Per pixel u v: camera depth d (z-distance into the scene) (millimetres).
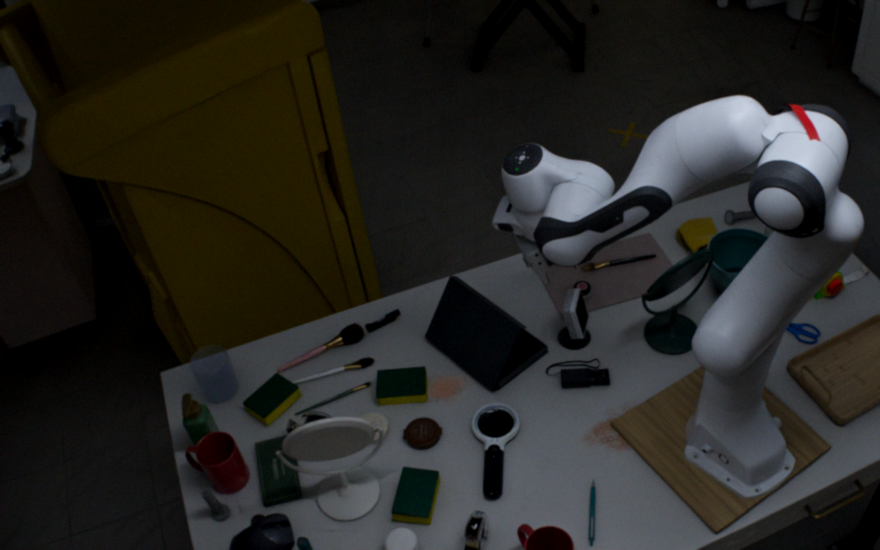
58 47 1878
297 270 2308
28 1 2018
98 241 3299
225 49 1759
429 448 1637
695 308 1882
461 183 3464
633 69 4075
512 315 1881
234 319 2250
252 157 1987
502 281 1957
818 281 1204
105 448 2567
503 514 1534
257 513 1539
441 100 3917
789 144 1084
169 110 1749
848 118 3765
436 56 4219
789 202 1054
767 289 1250
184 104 1767
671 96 3896
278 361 1803
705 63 4113
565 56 4178
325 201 2197
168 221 1942
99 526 2364
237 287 2198
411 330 1858
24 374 2793
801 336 1815
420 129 3752
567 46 4030
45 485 2463
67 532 2344
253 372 1783
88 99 1609
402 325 1869
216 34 1743
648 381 1742
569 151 3600
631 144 3627
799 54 4185
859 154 3566
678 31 4355
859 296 1895
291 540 1476
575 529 1508
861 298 1891
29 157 2424
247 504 1552
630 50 4211
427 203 3379
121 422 2641
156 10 1865
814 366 1750
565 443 1641
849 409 1668
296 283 2332
